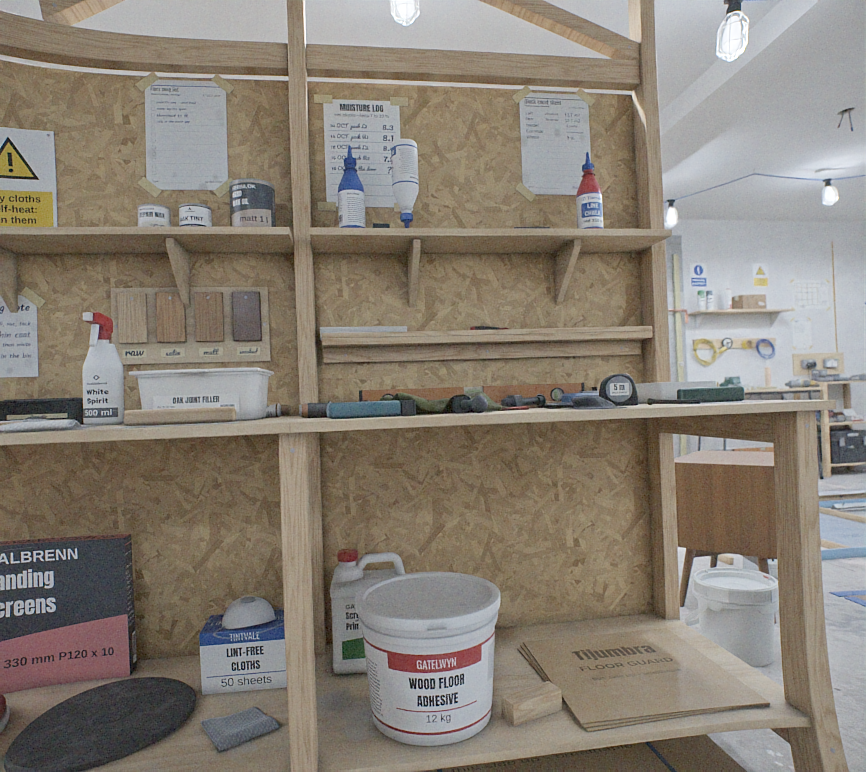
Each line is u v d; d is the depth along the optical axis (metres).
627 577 1.728
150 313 1.543
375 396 1.506
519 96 1.702
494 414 1.030
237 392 1.202
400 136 1.652
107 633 1.421
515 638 1.581
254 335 1.568
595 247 1.664
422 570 1.642
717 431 1.411
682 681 1.287
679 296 5.528
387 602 1.185
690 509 2.301
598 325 1.728
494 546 1.672
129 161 1.547
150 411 1.052
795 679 1.187
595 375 1.724
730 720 1.145
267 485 1.585
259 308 1.571
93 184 1.533
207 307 1.552
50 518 1.505
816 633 1.157
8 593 1.391
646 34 1.688
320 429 0.986
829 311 5.965
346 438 1.617
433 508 1.649
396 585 1.291
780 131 3.834
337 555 1.461
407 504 1.638
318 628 1.529
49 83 1.523
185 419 1.065
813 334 5.934
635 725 1.139
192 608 1.552
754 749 1.416
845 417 5.819
